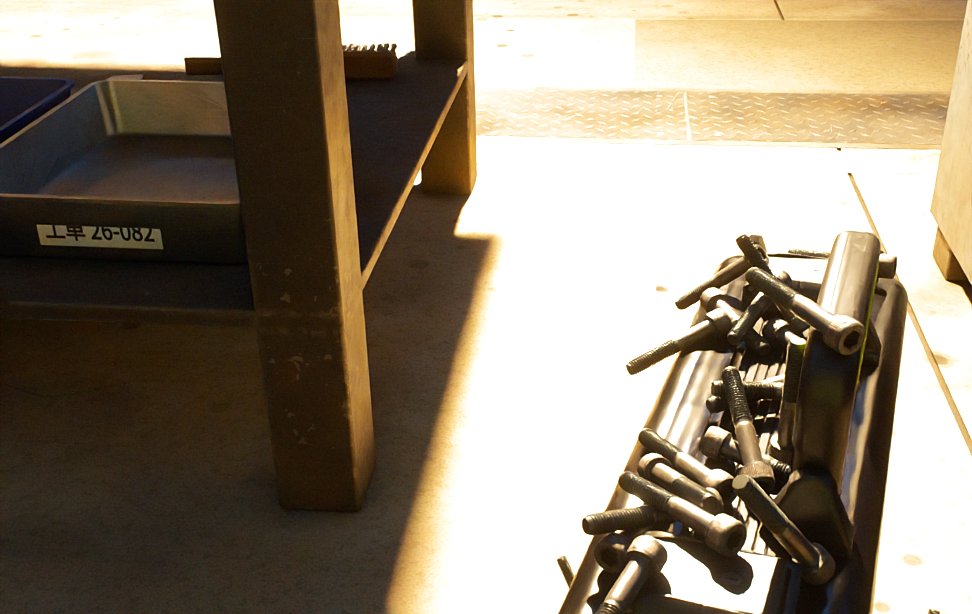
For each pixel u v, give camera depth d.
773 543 0.526
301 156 0.926
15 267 1.085
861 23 2.701
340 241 0.976
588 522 0.508
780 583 0.473
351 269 1.020
